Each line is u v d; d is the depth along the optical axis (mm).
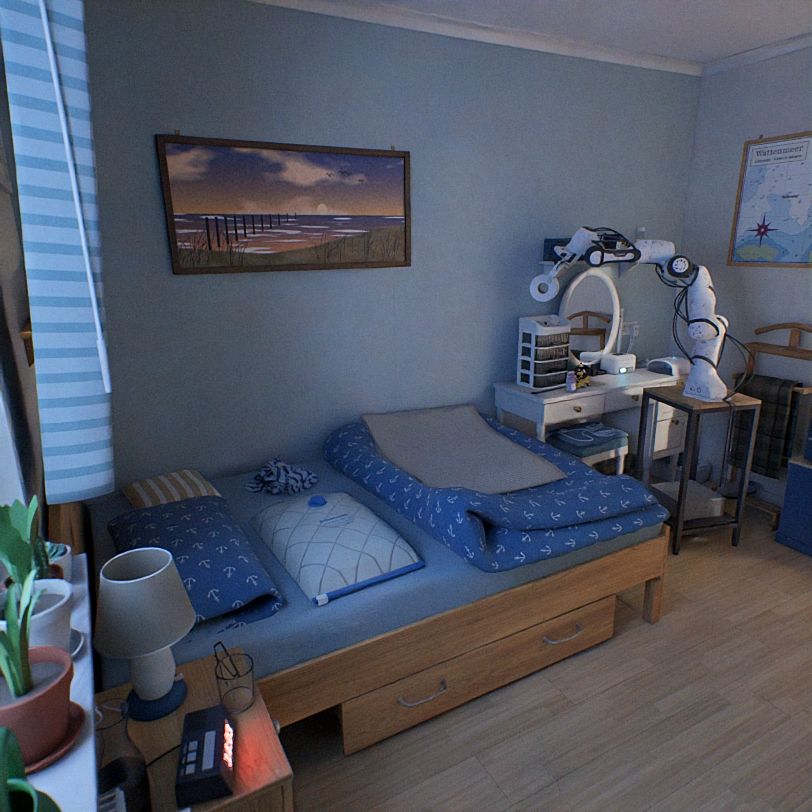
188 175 2358
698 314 2837
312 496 2126
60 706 776
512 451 2724
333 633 1718
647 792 1737
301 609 1713
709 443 3863
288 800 1154
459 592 1919
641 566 2335
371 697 1821
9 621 779
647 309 3829
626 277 3670
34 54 1072
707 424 3855
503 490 2346
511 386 3264
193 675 1390
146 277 2383
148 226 2344
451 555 1989
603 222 3473
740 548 3053
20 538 868
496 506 1907
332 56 2525
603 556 2219
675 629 2436
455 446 2832
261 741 1206
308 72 2494
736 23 2847
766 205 3333
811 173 3119
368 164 2698
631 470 4067
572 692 2108
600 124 3291
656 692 2106
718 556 2980
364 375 2958
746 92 3358
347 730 1806
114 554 2019
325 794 1739
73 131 1132
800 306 3264
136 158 2271
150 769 1150
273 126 2478
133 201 2300
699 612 2544
